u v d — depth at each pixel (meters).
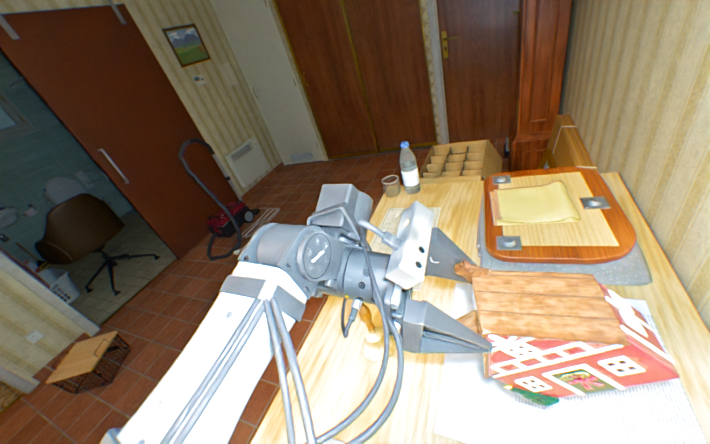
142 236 3.735
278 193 3.582
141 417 0.192
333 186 0.351
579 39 1.494
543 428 0.480
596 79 1.221
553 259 0.673
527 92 1.844
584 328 0.266
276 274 0.237
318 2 2.857
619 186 0.882
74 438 1.615
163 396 0.199
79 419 1.709
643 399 0.473
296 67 3.351
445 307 0.718
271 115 3.890
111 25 2.380
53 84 2.075
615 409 0.473
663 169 0.714
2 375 1.900
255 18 3.167
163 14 2.795
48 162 3.945
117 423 1.613
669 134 0.690
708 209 0.559
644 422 0.451
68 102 2.148
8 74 3.621
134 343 2.111
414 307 0.273
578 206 0.780
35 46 1.993
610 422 0.462
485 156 1.424
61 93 2.113
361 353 0.684
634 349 0.259
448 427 0.518
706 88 0.567
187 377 0.204
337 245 0.298
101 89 2.325
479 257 0.816
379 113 3.371
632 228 0.674
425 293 0.770
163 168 2.758
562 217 0.748
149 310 2.386
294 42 3.187
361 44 2.984
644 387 0.484
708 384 0.465
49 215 2.332
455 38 2.589
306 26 3.037
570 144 1.392
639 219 0.763
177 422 0.166
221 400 0.192
